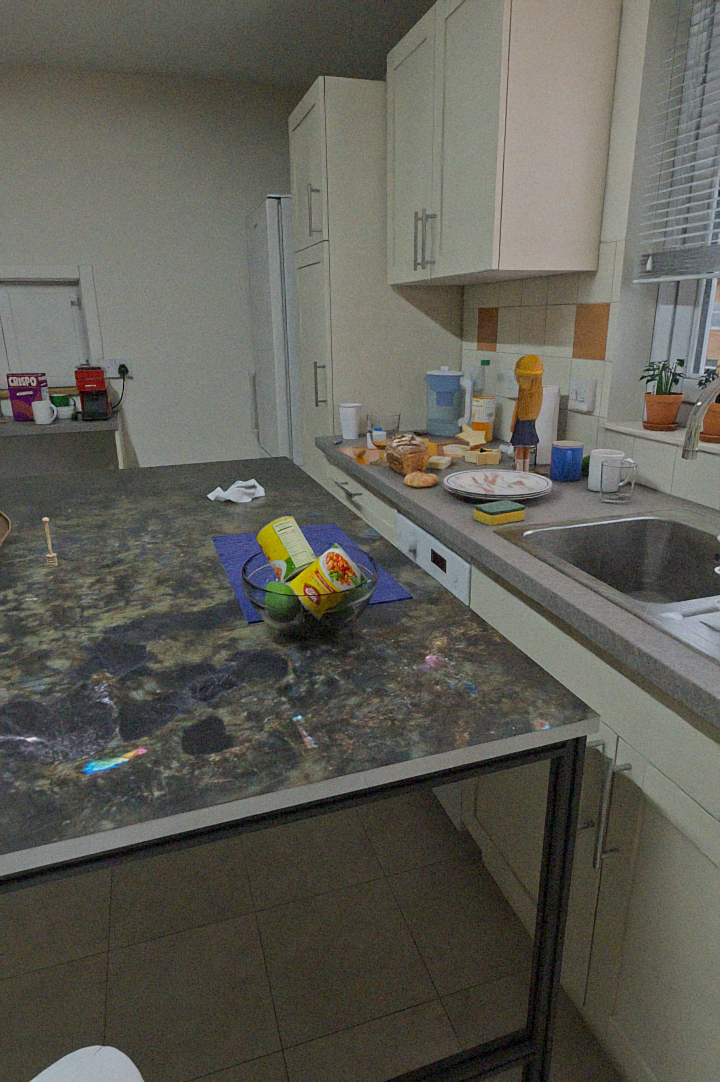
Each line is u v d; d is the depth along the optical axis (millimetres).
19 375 2991
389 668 1006
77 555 1517
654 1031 1018
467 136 1775
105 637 1120
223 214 3273
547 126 1646
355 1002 1363
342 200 2325
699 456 1540
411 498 1642
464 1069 1037
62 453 3378
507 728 855
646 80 1585
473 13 1679
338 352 2480
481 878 1658
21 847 674
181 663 1031
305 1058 1261
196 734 853
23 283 3153
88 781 769
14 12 2383
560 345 2002
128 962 1456
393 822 1847
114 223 3144
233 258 3346
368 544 1559
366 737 841
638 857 1009
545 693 933
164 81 3036
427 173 2013
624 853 1028
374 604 1231
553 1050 1268
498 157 1634
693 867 898
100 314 3241
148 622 1173
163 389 3432
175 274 3288
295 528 1154
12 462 3320
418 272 2157
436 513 1513
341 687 956
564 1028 1306
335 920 1549
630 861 1015
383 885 1642
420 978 1410
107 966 1447
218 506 1899
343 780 773
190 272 3306
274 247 2806
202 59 2839
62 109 2953
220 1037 1300
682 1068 965
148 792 749
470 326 2532
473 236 1803
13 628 1159
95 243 3145
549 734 858
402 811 1888
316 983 1403
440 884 1643
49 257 3106
